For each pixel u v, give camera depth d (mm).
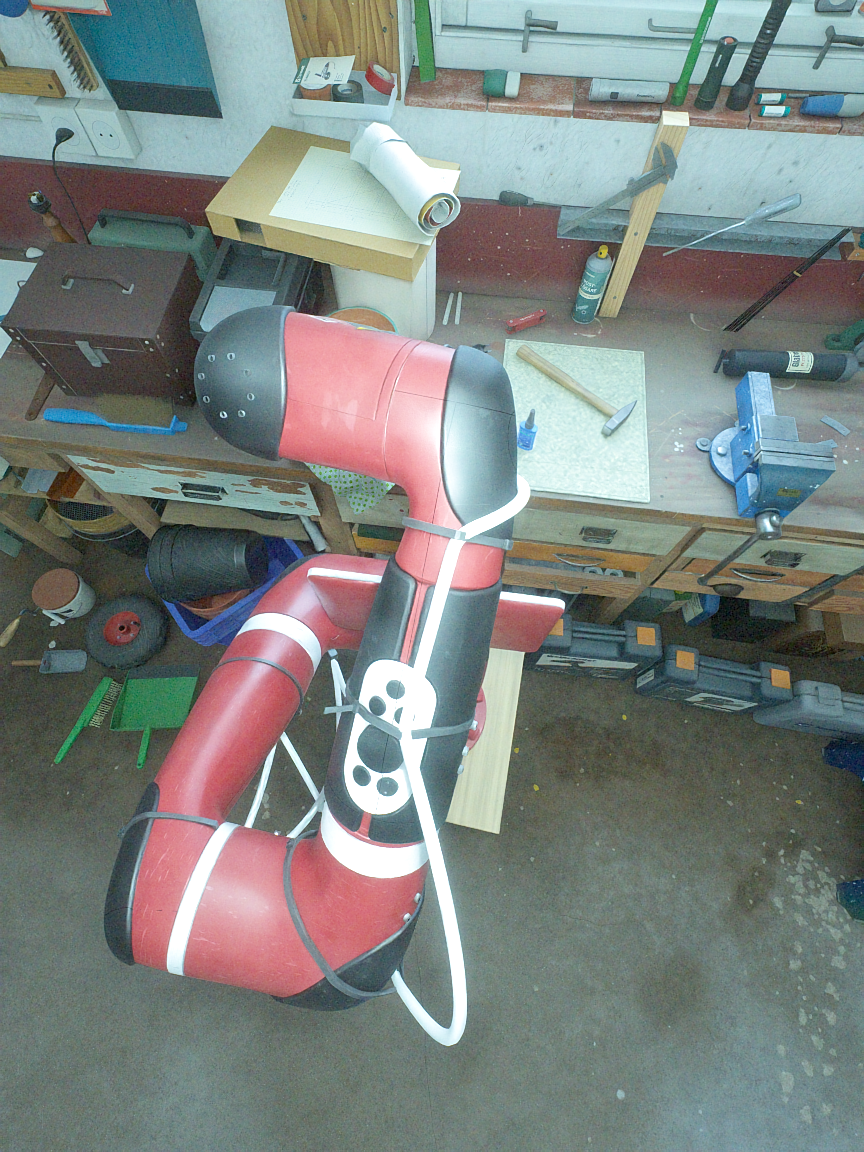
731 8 925
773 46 961
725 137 992
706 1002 1453
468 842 1609
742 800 1656
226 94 1036
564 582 1422
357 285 1074
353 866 358
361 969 376
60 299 1048
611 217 1100
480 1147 1336
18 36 1001
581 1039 1421
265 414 301
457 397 275
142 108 1047
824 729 1646
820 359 1162
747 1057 1406
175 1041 1421
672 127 936
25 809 1651
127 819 1638
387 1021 1436
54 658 1842
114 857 1596
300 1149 1336
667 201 1102
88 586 1909
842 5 900
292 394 295
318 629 664
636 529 1180
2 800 1661
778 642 1745
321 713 1766
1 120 1138
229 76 1009
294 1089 1381
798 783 1676
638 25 947
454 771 354
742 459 1056
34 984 1473
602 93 955
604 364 1227
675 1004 1451
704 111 960
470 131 1036
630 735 1735
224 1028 1432
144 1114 1364
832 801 1655
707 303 1272
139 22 945
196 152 1140
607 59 979
